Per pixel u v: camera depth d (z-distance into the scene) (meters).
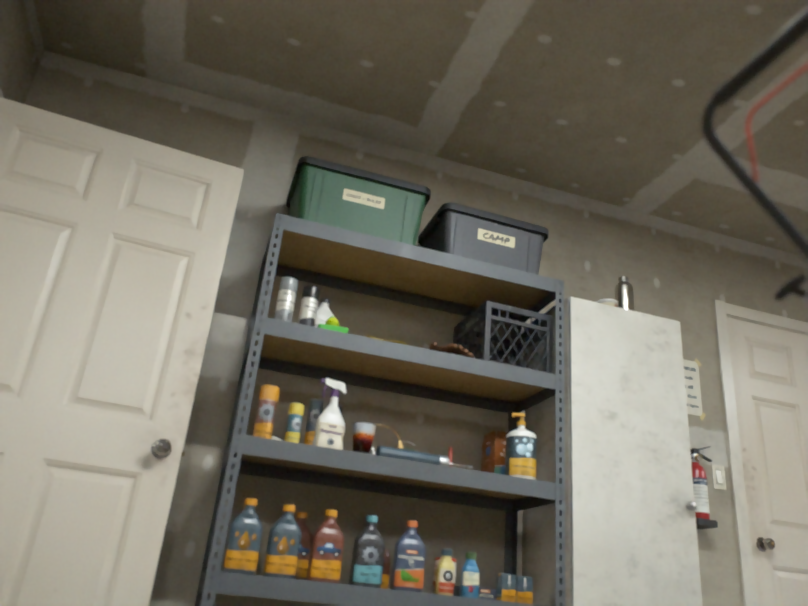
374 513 2.688
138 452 2.244
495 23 2.621
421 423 2.883
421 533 2.716
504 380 2.759
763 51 1.174
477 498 2.831
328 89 3.041
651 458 2.697
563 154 3.312
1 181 2.371
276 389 2.395
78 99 2.940
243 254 2.914
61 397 2.215
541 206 3.510
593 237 3.541
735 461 3.283
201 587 2.217
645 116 3.018
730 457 3.287
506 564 2.770
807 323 3.765
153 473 2.240
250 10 2.670
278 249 2.510
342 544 2.272
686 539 2.614
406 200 2.806
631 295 3.170
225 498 2.146
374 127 3.253
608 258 3.521
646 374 2.836
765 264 3.855
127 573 2.114
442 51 2.776
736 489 3.227
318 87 3.035
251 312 2.832
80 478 2.159
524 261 2.908
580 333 2.809
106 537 2.127
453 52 2.775
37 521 2.076
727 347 3.526
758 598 3.072
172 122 3.038
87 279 2.370
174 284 2.487
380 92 3.029
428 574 2.667
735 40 2.594
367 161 3.281
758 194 1.318
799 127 2.995
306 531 2.409
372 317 2.992
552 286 2.830
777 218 1.313
